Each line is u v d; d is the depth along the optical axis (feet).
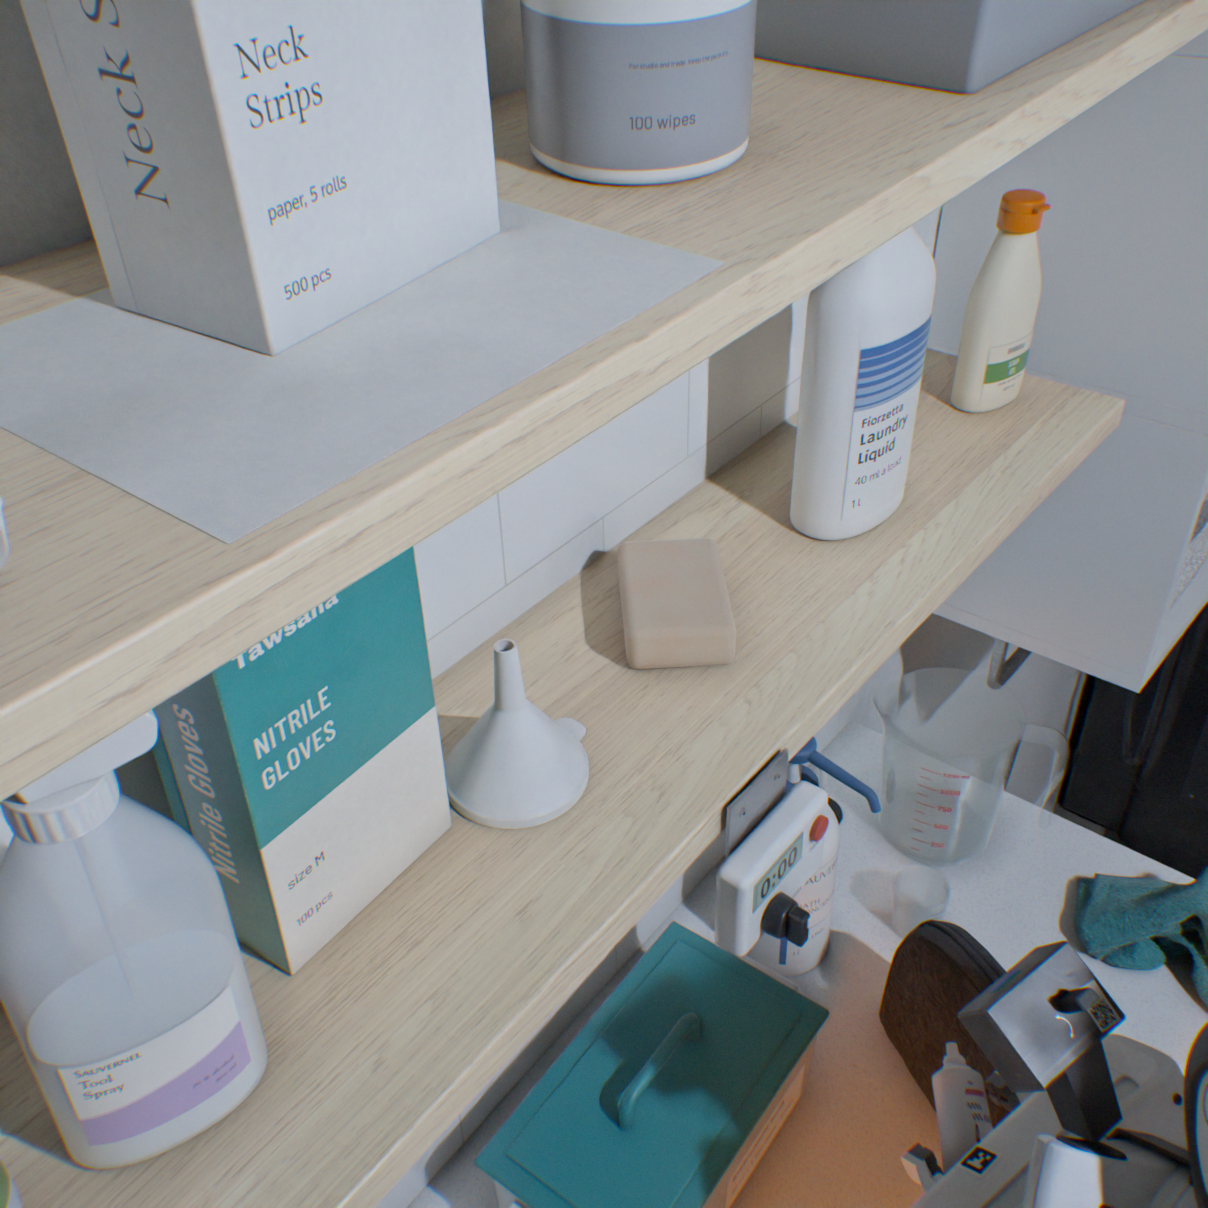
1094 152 3.435
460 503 1.302
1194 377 3.555
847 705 4.665
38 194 1.648
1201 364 3.528
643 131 1.789
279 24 1.309
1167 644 4.250
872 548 2.948
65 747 1.029
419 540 1.273
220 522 1.168
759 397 3.276
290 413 1.330
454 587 2.553
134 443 1.284
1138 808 7.879
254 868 1.915
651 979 3.503
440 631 2.570
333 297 1.482
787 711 2.509
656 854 2.223
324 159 1.409
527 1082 3.611
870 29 2.169
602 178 1.837
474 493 1.314
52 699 1.003
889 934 3.984
